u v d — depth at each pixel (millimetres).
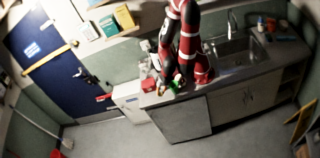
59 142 2745
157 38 1706
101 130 2649
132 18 1409
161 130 1701
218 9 1473
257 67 1274
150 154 2113
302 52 1124
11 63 1781
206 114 1608
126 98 2033
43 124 2496
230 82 1299
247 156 1617
